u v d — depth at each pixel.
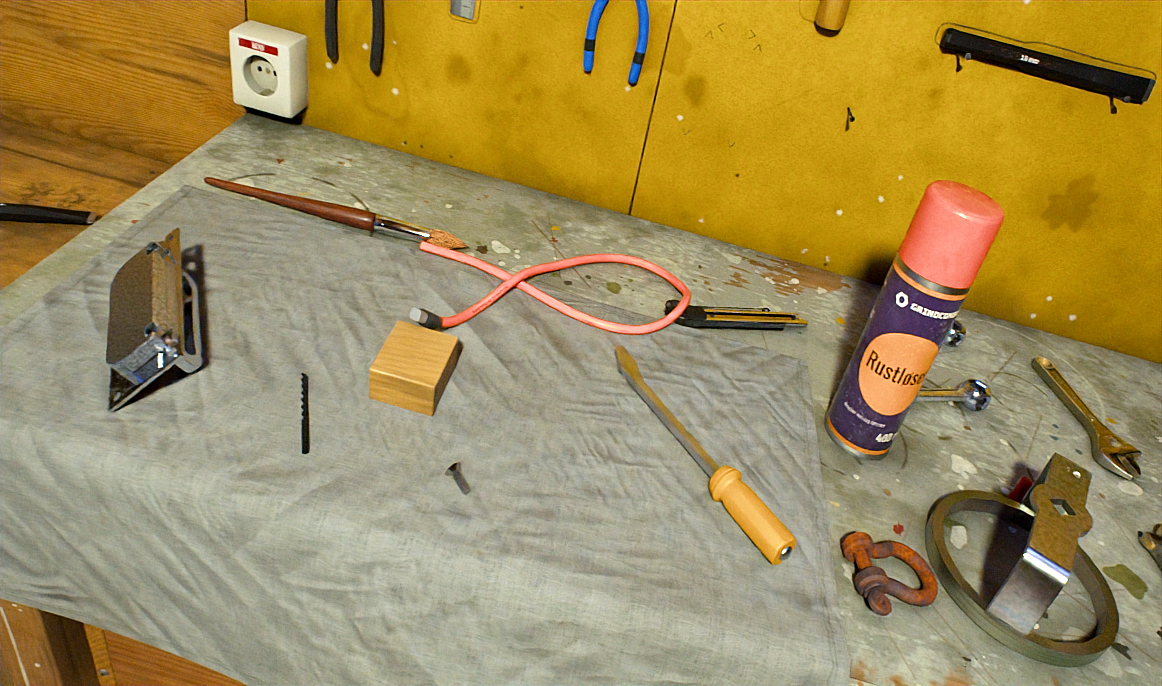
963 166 0.789
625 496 0.547
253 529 0.481
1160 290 0.819
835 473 0.611
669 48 0.779
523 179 0.877
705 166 0.834
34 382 0.518
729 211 0.855
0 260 0.748
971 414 0.710
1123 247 0.803
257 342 0.592
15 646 0.621
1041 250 0.818
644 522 0.532
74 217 0.802
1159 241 0.793
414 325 0.600
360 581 0.482
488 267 0.721
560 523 0.517
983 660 0.502
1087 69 0.713
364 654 0.501
